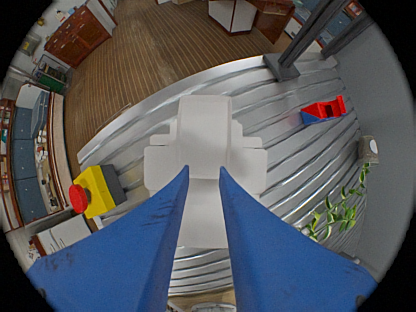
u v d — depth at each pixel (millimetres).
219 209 171
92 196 122
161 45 1080
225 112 169
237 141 171
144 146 174
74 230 806
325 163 167
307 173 169
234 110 171
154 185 173
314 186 168
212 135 170
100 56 1104
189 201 172
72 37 546
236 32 997
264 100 176
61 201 771
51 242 393
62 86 977
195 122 170
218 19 952
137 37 1088
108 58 1099
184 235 173
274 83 169
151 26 1084
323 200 168
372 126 116
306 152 168
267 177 170
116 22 1025
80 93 1111
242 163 171
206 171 170
